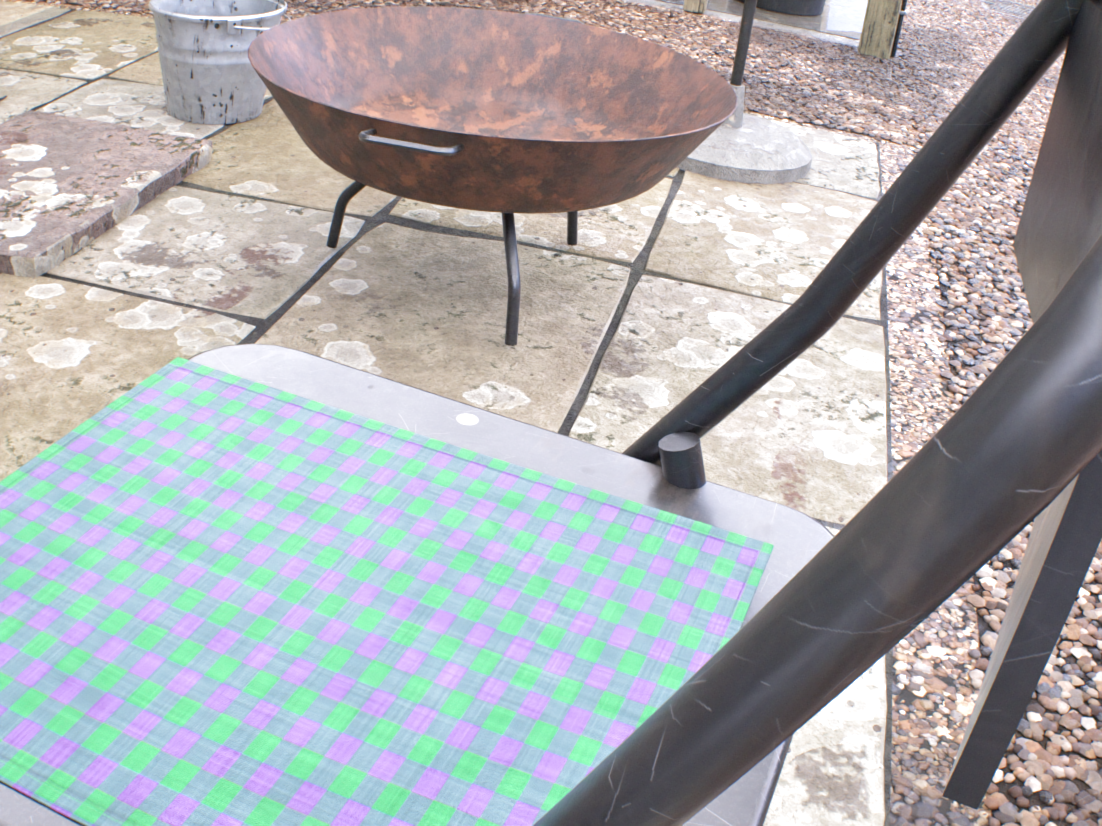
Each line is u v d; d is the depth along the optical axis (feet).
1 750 1.378
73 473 1.889
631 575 1.857
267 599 1.699
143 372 5.079
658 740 0.783
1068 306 0.591
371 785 1.432
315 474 1.980
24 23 9.843
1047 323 0.600
